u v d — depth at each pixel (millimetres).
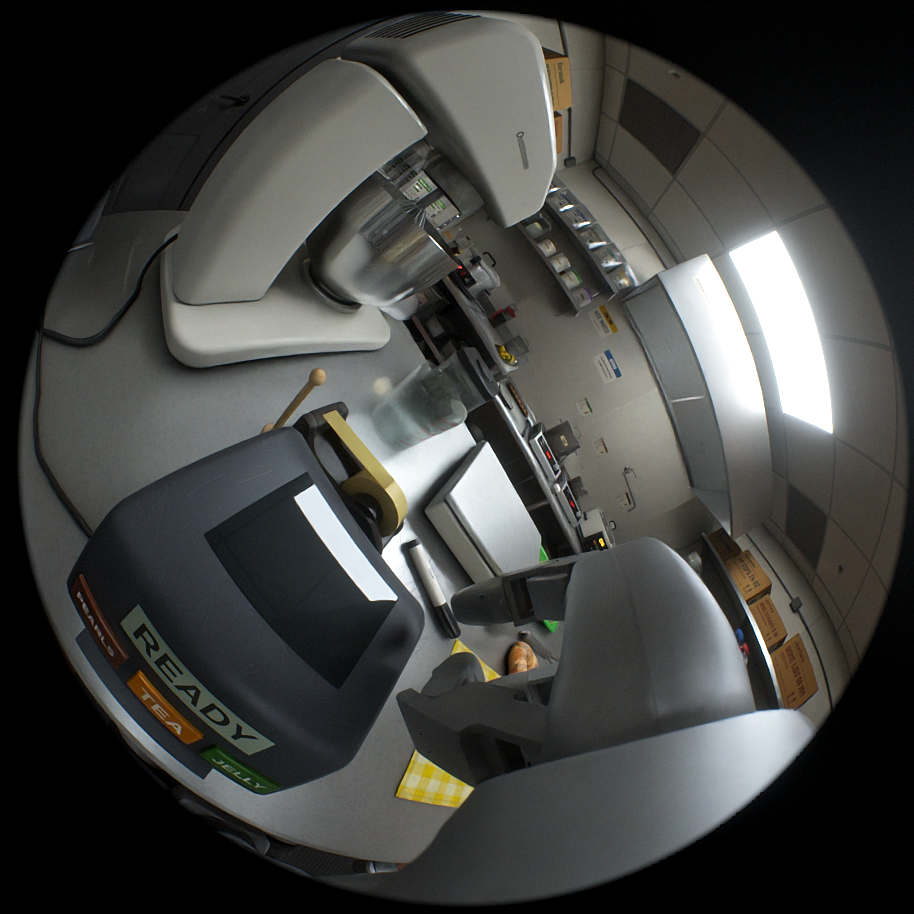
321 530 113
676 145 458
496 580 127
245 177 71
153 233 86
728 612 1351
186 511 62
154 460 113
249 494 89
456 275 1581
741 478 1209
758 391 1004
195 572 57
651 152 709
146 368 113
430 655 264
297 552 97
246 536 81
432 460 460
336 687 78
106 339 66
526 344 2226
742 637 962
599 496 2492
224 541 72
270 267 176
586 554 108
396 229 219
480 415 2567
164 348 131
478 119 101
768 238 418
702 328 1044
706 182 537
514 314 2001
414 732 57
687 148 412
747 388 1035
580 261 1822
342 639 94
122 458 86
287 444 115
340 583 108
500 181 203
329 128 68
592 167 1363
